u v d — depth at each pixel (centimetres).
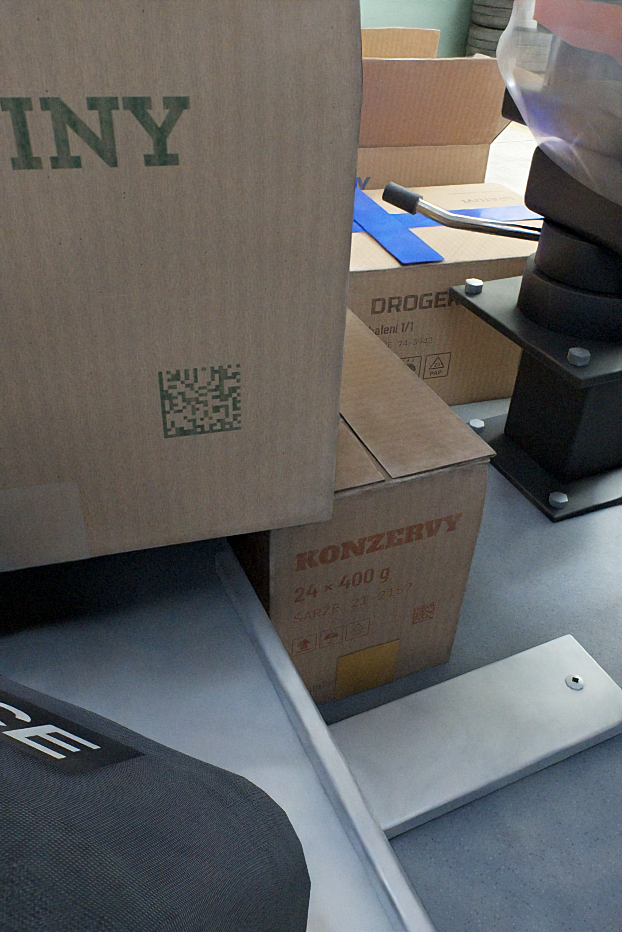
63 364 30.9
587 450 74.9
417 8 495.3
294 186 29.2
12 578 45.6
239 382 33.7
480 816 48.4
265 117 27.4
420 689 56.2
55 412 32.1
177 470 35.6
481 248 80.7
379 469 45.0
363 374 53.6
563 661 56.6
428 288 78.1
